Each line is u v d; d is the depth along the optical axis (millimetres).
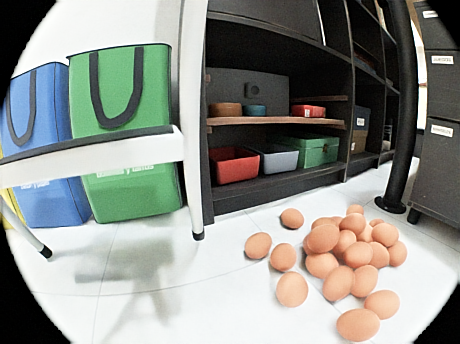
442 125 179
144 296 174
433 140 204
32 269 121
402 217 313
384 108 609
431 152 212
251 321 155
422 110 1333
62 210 264
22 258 124
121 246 266
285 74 704
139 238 299
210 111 375
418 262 172
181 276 223
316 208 416
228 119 347
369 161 689
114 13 362
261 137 784
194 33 119
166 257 260
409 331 74
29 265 123
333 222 269
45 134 212
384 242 205
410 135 294
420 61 1384
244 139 749
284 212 345
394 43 588
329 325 132
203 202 340
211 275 230
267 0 269
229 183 398
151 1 407
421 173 238
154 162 108
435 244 189
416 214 266
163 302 172
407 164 315
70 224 280
